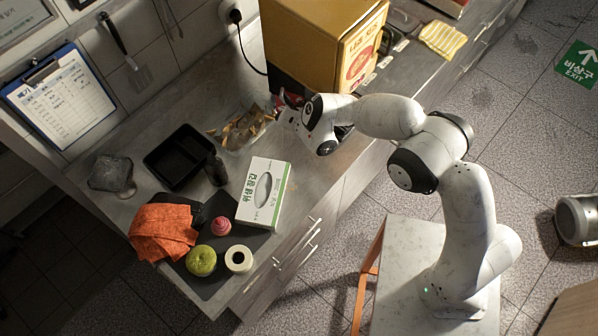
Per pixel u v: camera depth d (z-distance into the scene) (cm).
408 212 239.3
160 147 146.9
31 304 217.4
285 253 163.4
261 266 137.1
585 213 204.3
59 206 241.5
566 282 221.6
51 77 114.9
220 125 159.6
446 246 101.4
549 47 293.3
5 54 103.9
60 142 130.9
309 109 121.7
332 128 122.3
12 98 109.7
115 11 119.4
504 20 284.0
